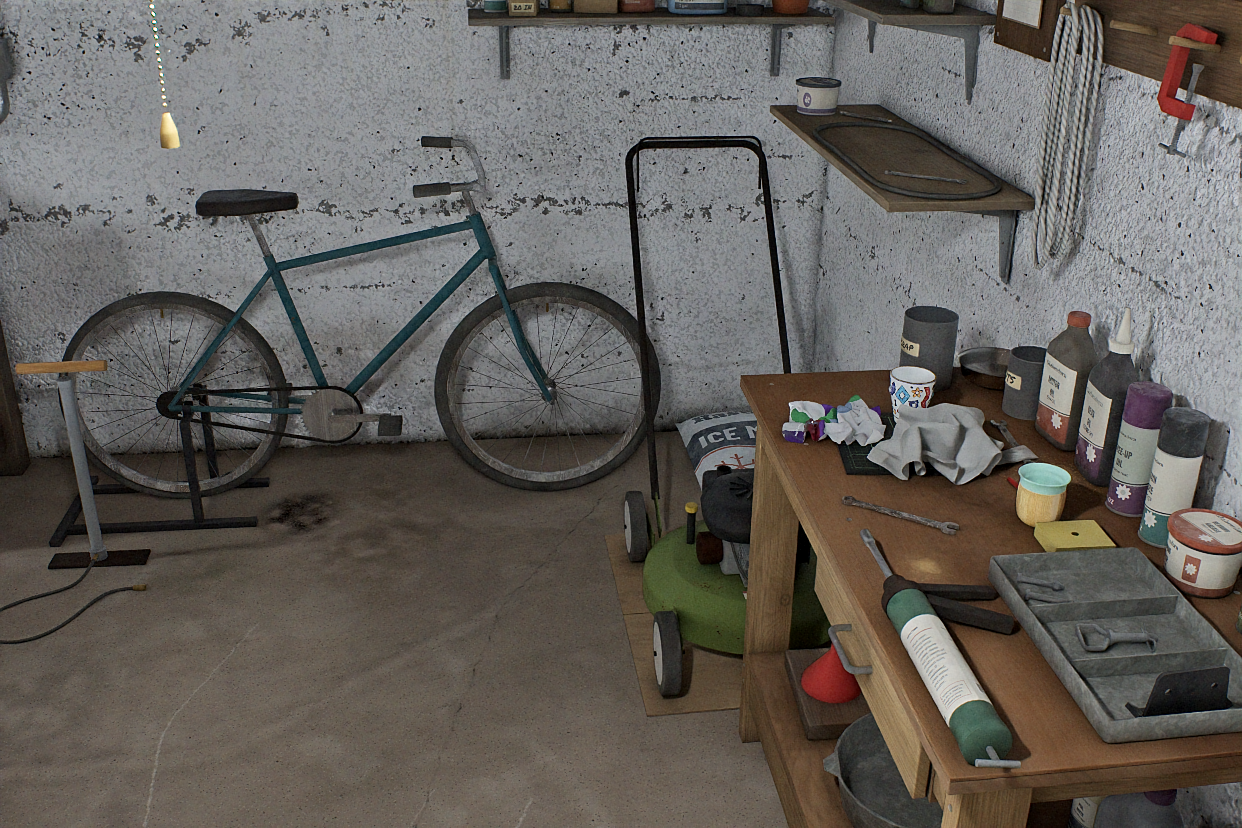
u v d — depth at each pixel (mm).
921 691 1458
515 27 3485
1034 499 1788
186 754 2582
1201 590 1638
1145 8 1878
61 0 3315
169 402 3381
